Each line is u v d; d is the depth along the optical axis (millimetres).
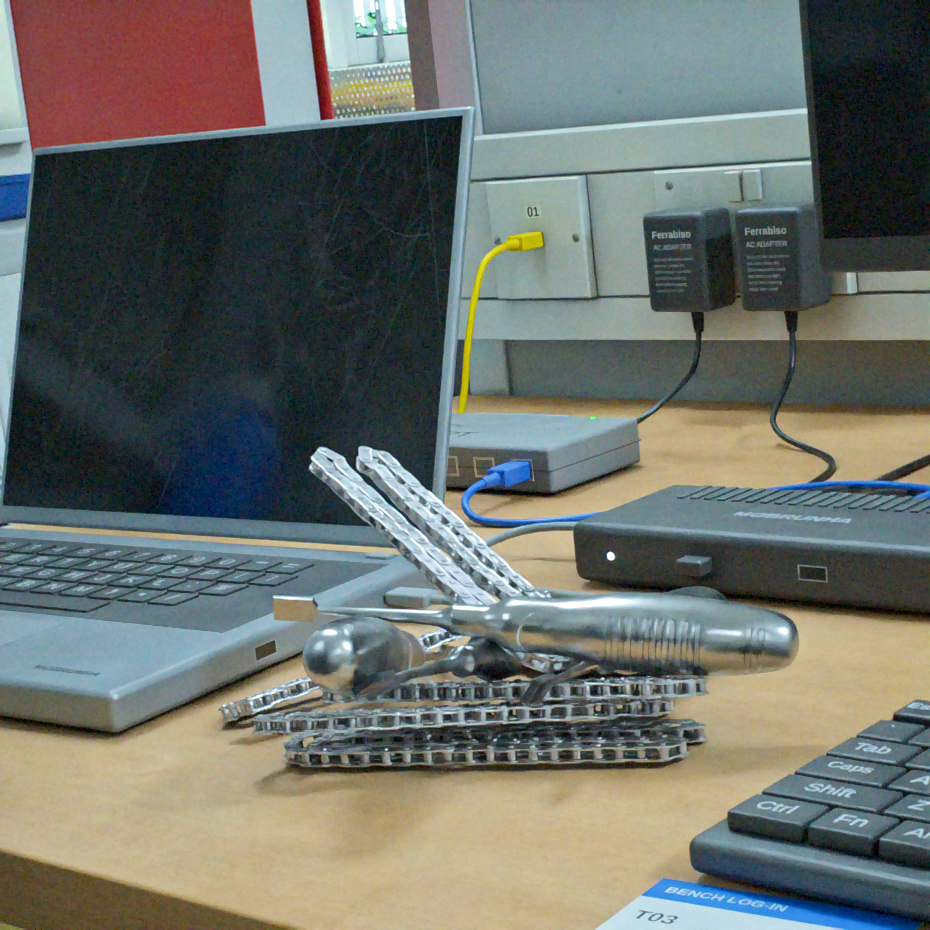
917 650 832
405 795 730
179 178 1124
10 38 3703
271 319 1074
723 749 741
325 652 694
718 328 1405
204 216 1110
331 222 1056
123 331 1139
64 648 903
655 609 732
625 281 1447
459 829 691
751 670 731
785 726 758
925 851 581
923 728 681
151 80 1582
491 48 1547
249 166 1094
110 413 1139
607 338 1469
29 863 712
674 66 1445
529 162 1480
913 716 693
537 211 1473
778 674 821
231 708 813
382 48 4668
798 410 1392
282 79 1534
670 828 672
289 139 1079
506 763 743
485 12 1543
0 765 815
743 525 941
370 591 957
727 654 727
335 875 663
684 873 634
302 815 721
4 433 3489
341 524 1032
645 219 1370
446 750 748
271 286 1076
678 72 1444
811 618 894
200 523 1090
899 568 874
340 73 2107
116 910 684
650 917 602
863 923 582
